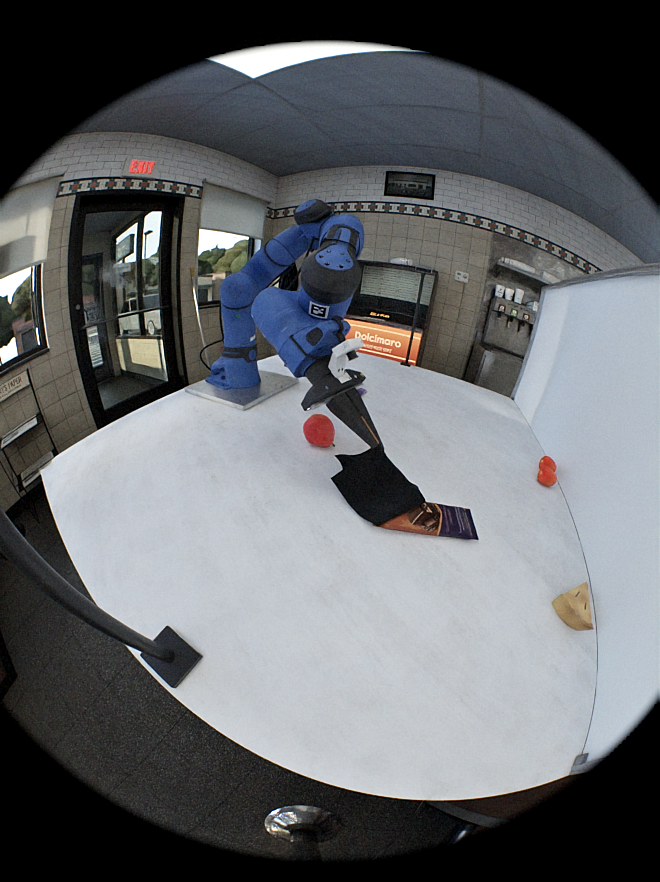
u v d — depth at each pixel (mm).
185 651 196
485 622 257
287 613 272
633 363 244
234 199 1482
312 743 136
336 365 375
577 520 403
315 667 216
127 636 123
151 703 415
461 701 167
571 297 530
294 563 335
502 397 1167
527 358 1024
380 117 552
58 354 913
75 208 412
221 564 316
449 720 148
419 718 158
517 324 1583
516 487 519
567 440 551
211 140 733
